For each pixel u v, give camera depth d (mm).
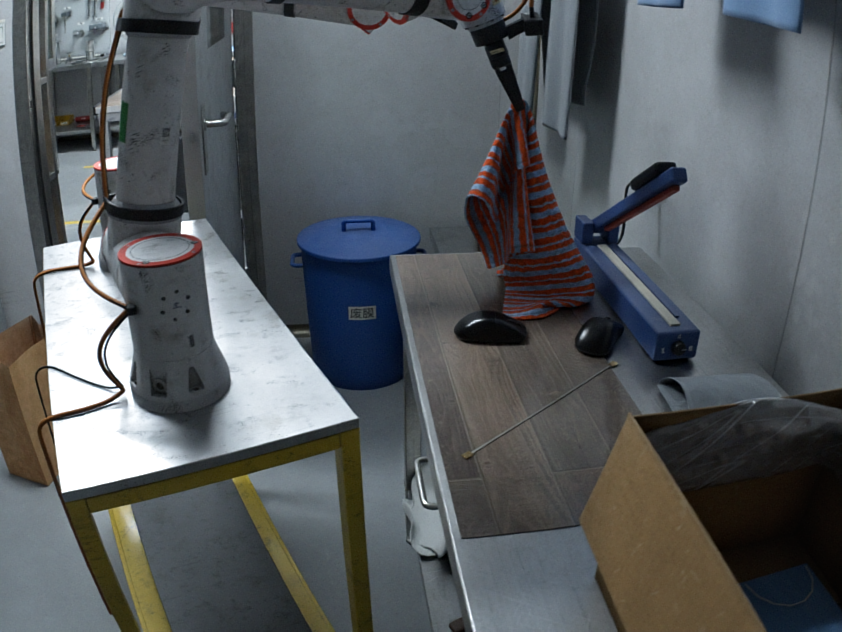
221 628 1208
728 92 1275
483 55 2524
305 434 892
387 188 2668
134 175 935
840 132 955
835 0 917
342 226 2410
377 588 1646
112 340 1081
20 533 1644
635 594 535
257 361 1048
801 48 1027
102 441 837
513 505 816
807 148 1045
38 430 858
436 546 1502
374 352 2423
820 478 704
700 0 1340
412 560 1742
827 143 991
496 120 2631
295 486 1989
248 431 886
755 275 1225
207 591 1294
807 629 582
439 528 1546
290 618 1254
